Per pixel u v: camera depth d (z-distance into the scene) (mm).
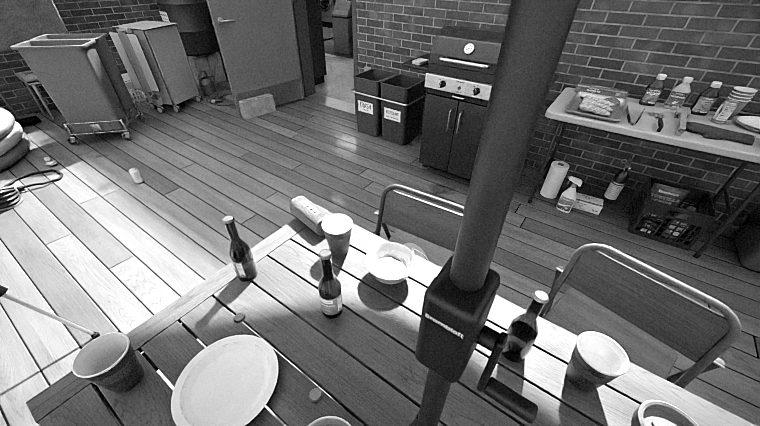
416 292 967
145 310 1770
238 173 2867
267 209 2467
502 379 772
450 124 2512
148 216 2392
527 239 2229
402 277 920
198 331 864
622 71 2286
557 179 2492
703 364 939
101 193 2614
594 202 2423
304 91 4340
